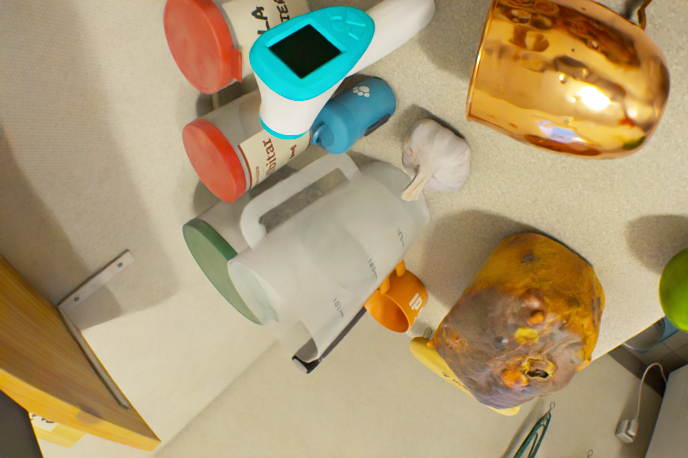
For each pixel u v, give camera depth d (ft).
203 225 1.433
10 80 0.810
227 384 3.758
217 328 2.834
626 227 0.807
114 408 1.120
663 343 3.961
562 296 0.849
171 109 1.382
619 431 3.724
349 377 4.026
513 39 0.501
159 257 1.836
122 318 1.843
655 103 0.460
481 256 1.220
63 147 1.085
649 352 4.193
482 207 1.099
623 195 0.771
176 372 2.693
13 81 0.819
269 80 0.600
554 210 0.933
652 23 0.527
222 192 1.330
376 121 1.030
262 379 3.905
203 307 2.483
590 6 0.466
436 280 1.459
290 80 0.592
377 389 3.976
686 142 0.601
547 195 0.923
